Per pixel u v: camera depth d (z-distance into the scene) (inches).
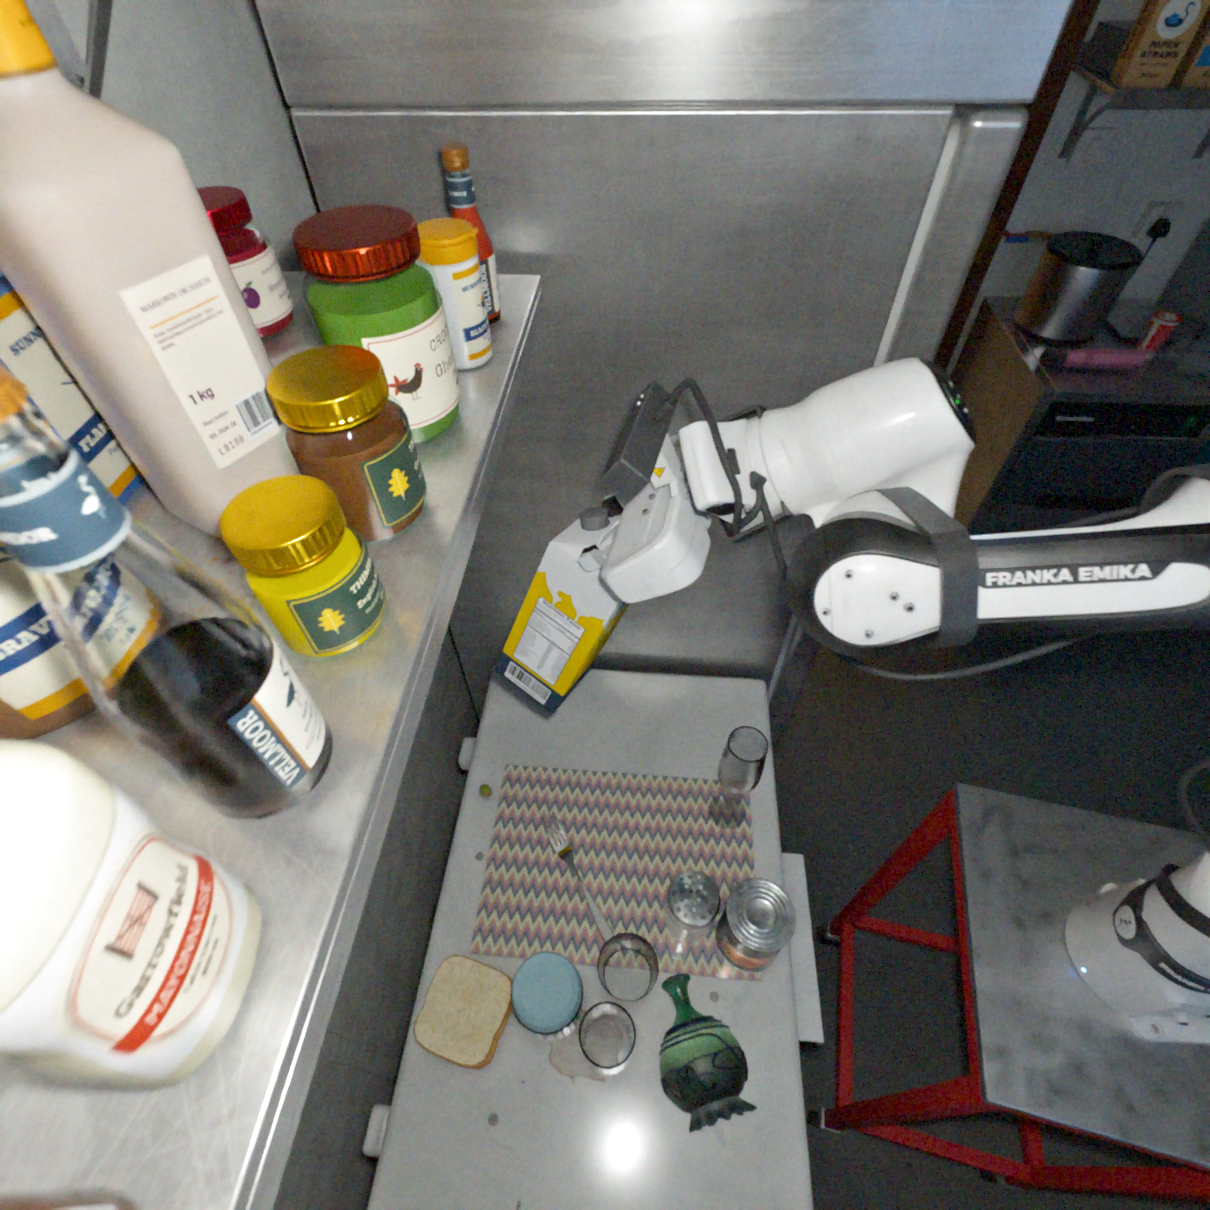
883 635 16.64
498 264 26.78
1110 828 37.89
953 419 17.15
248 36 25.60
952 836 39.25
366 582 13.30
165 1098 9.17
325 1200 38.13
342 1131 39.96
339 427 13.76
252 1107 9.09
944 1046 59.97
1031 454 73.29
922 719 81.71
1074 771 76.81
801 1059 59.60
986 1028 31.80
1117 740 79.23
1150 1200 53.02
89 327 12.14
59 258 11.20
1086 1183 42.40
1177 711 81.52
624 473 19.88
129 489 17.53
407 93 22.67
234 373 14.33
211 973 8.98
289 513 12.05
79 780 7.03
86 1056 7.50
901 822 73.41
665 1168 29.54
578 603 26.12
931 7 19.84
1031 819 38.34
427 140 23.68
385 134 23.66
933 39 20.38
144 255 12.00
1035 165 73.09
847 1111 48.57
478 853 38.84
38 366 14.75
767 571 38.93
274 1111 9.28
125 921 7.44
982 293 83.88
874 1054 59.71
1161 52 57.51
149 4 20.73
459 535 16.75
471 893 37.39
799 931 36.39
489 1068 32.08
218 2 23.83
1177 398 67.69
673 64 21.42
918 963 64.36
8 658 11.48
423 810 51.93
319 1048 10.56
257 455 15.63
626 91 22.07
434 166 24.29
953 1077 58.49
